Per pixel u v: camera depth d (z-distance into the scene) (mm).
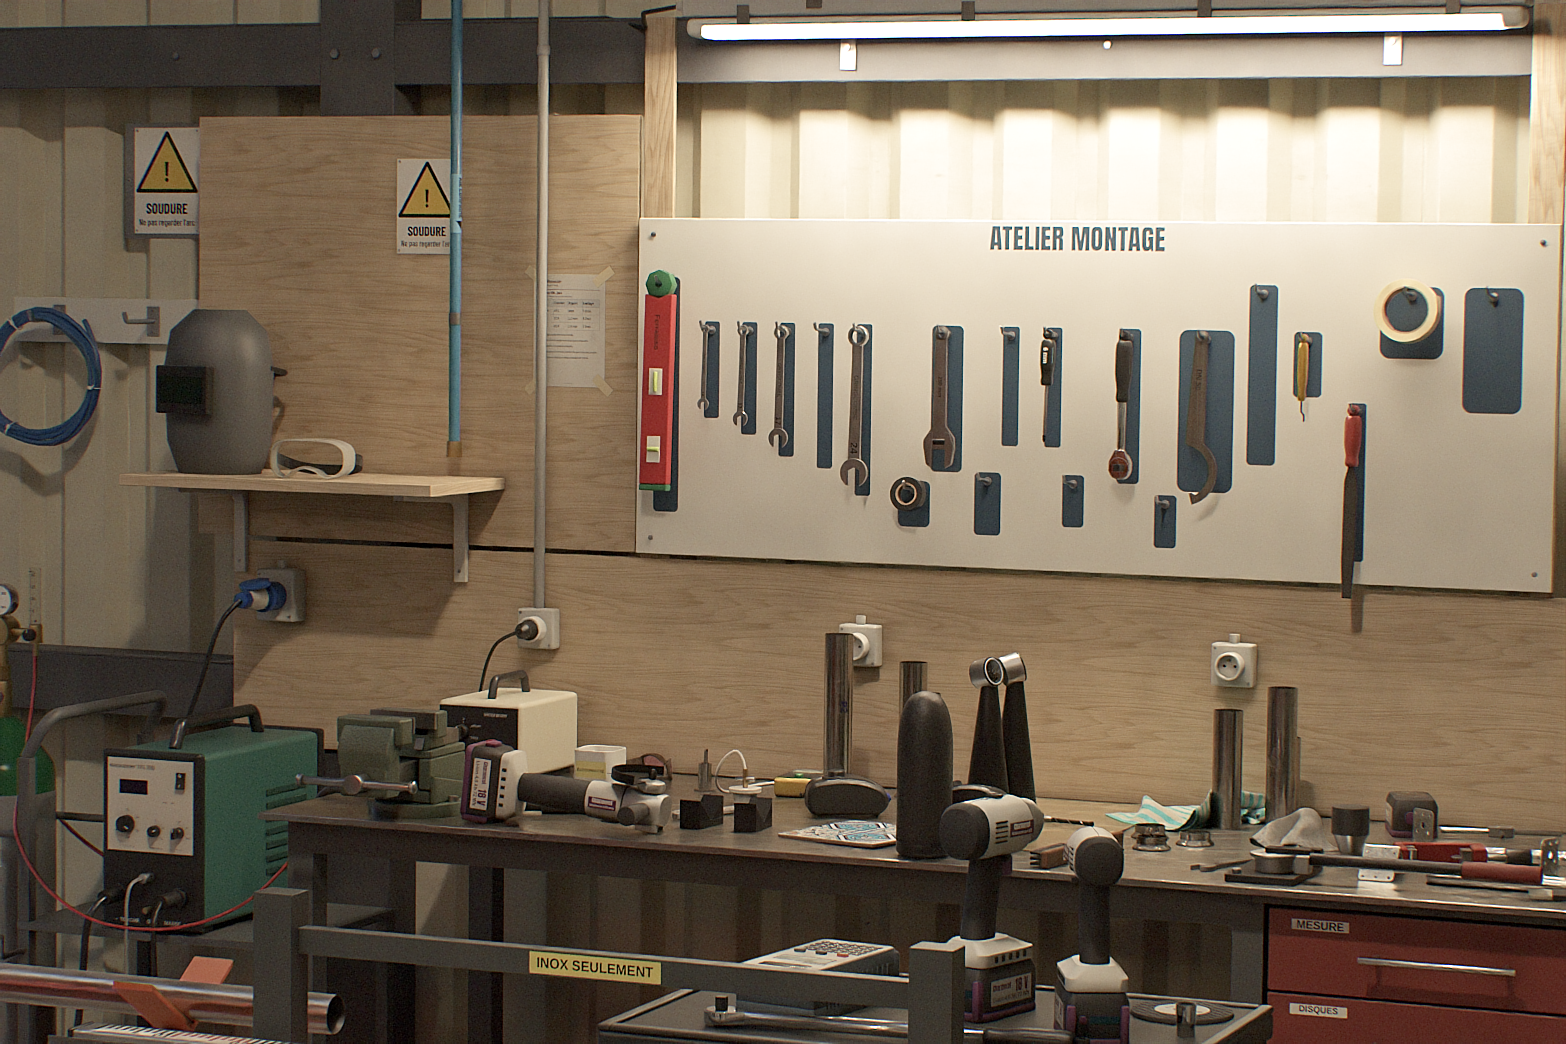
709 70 7000
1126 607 6735
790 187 7116
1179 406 6657
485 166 7172
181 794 6910
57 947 7837
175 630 7639
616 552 7253
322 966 6590
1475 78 6572
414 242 7237
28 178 7729
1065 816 6572
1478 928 5771
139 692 7547
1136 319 6678
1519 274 6415
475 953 4263
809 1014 4507
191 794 6902
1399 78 6654
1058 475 6750
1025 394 6765
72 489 7714
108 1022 7761
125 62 7479
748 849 6175
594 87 7260
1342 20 6375
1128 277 6680
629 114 7191
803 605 6973
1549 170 6405
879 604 6915
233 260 7394
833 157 7037
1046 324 6743
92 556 7704
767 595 6999
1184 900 5947
